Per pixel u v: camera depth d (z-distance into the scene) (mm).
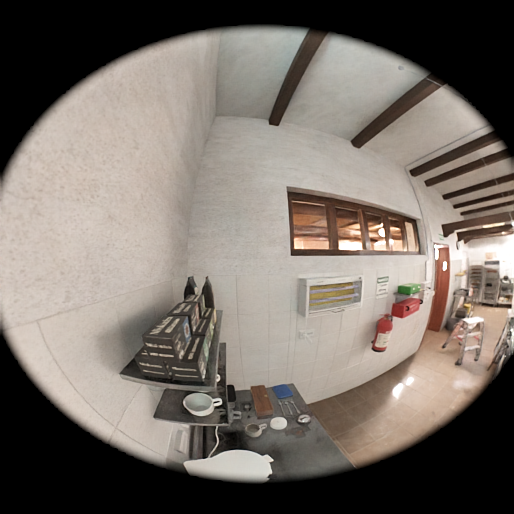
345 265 1102
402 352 1265
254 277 959
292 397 588
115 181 219
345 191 1171
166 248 579
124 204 275
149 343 194
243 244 965
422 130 668
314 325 1015
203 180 943
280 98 721
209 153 963
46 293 75
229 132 1010
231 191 975
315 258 1054
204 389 190
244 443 208
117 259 269
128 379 156
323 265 1063
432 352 1128
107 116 94
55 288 94
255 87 640
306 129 1184
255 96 760
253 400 548
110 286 235
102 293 206
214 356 315
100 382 94
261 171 1030
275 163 1060
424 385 590
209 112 760
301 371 968
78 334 111
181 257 787
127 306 282
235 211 971
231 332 900
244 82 571
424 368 890
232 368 871
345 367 1056
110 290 233
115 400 91
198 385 192
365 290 1128
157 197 449
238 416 419
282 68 396
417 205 1481
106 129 116
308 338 905
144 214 382
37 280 63
